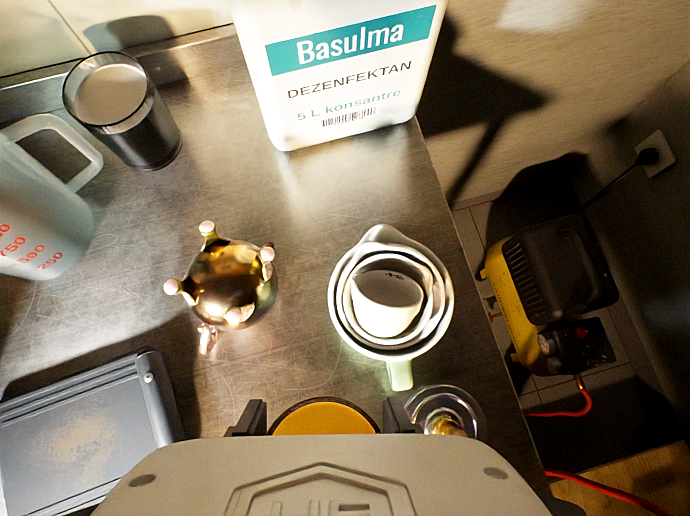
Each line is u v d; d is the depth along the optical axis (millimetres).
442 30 603
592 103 957
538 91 839
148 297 461
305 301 460
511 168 1208
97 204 485
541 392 1304
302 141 475
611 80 880
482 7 582
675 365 1152
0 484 417
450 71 699
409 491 94
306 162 498
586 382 1312
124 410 418
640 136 1064
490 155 1077
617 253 1254
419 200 487
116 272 467
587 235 1023
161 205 485
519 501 93
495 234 1422
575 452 1265
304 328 453
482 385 440
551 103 902
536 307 1046
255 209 484
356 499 93
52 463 407
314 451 113
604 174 1220
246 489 95
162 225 480
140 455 409
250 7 305
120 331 452
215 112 513
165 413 409
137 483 104
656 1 674
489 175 1212
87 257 471
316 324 454
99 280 465
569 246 1016
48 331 452
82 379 425
